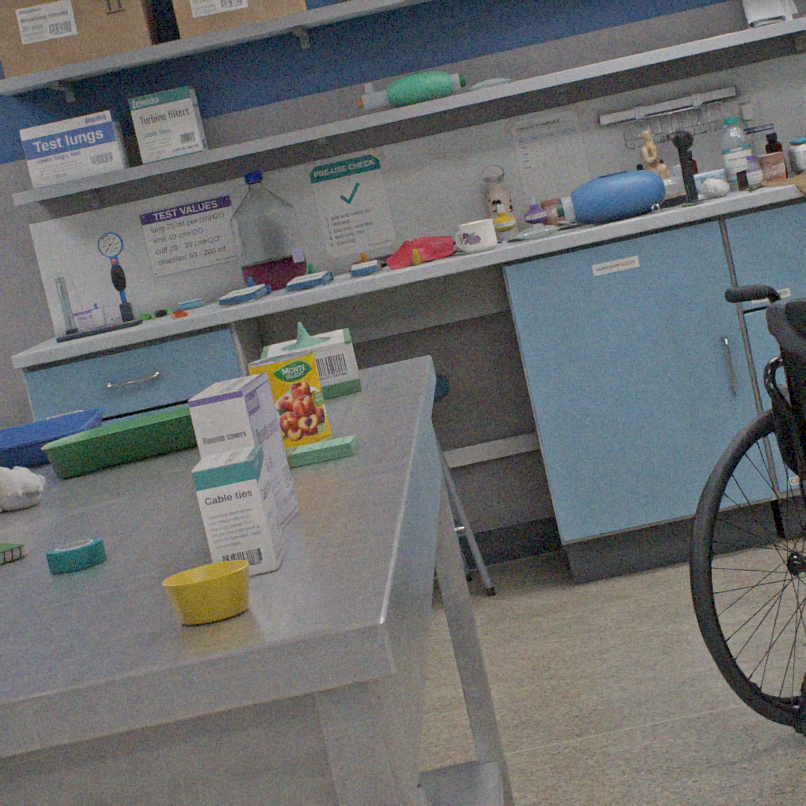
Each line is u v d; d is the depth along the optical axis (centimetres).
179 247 602.6
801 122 594.8
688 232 541.3
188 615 152.2
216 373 548.4
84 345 546.2
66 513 229.8
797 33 583.8
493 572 600.3
